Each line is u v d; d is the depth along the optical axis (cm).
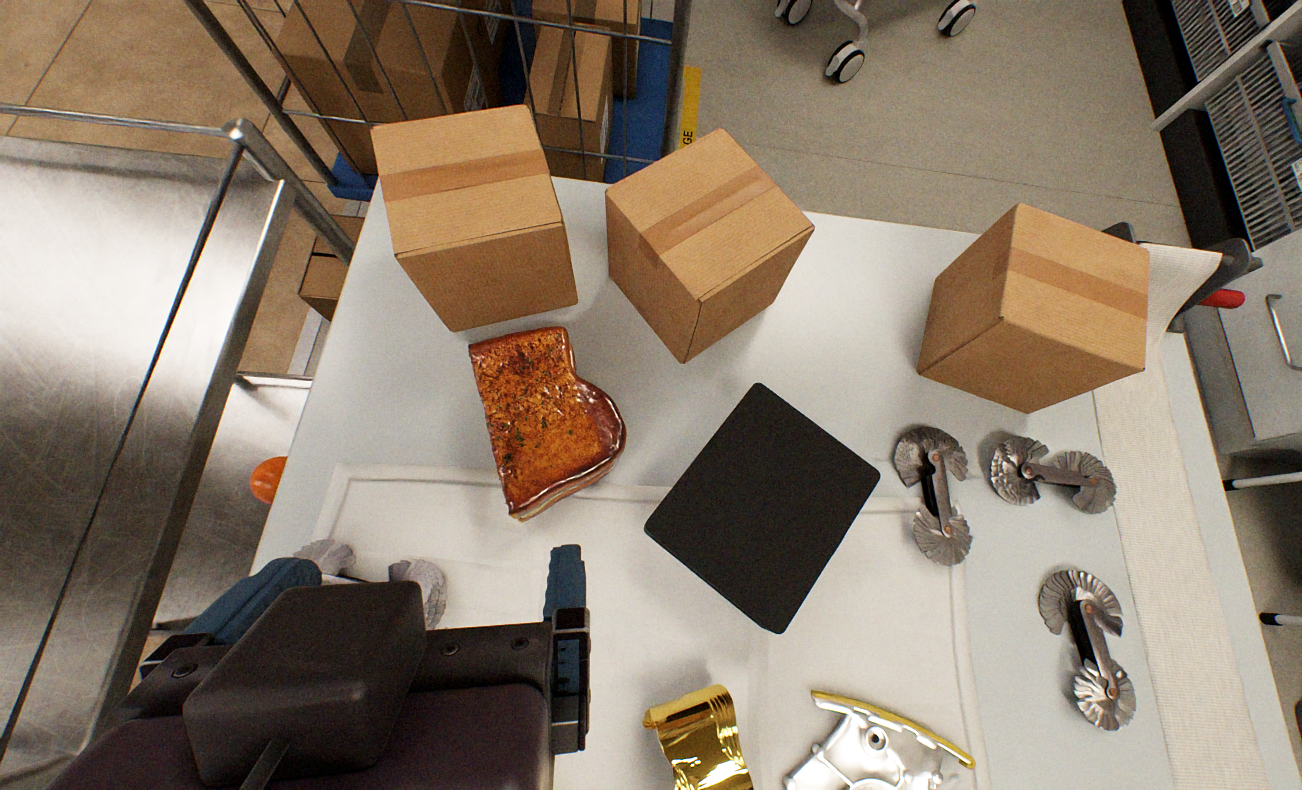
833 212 155.5
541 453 33.3
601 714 33.1
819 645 35.9
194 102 143.2
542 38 108.9
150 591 33.3
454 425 38.0
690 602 35.8
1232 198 161.9
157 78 144.3
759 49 173.6
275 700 9.5
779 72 171.2
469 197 32.1
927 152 167.3
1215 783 35.9
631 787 32.1
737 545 33.7
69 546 32.9
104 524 33.5
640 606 35.4
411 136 33.1
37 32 144.7
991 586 38.6
